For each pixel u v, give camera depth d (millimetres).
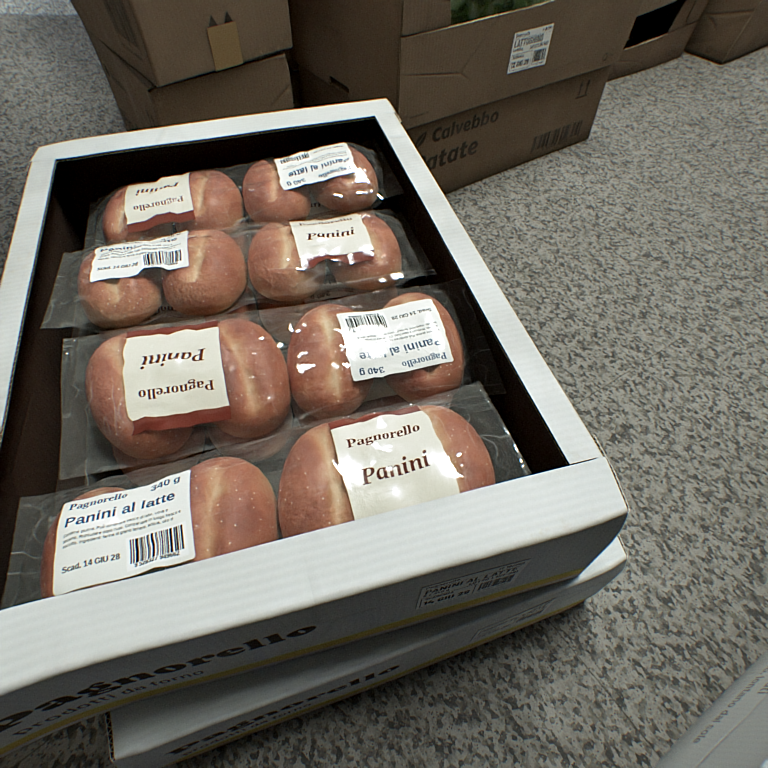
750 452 741
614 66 1454
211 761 518
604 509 374
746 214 1096
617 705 550
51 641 316
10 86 1420
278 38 833
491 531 362
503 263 990
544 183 1156
